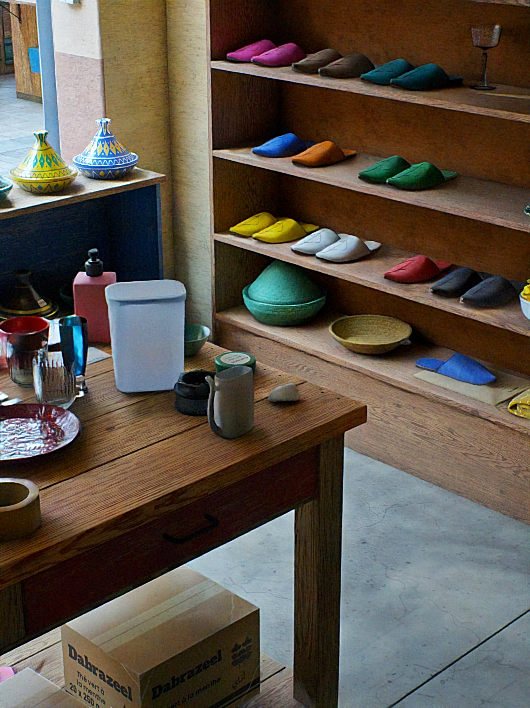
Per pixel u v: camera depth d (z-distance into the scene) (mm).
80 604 1899
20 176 3943
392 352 3876
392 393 3724
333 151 3802
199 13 4317
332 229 4125
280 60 3771
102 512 1865
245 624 2387
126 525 1874
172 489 1931
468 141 3631
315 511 2263
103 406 2217
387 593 3167
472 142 3622
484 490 3565
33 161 3943
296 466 2182
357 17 3805
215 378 2059
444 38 3594
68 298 4188
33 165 3937
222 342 4239
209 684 2358
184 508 2006
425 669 2875
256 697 2467
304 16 3959
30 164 3942
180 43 4430
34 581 1820
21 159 7560
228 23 3896
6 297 4080
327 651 2395
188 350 2406
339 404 2223
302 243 3883
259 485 2124
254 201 4192
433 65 3459
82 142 4503
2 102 9226
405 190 3517
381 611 3093
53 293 4328
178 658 2274
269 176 4210
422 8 3621
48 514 1860
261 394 2263
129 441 2086
